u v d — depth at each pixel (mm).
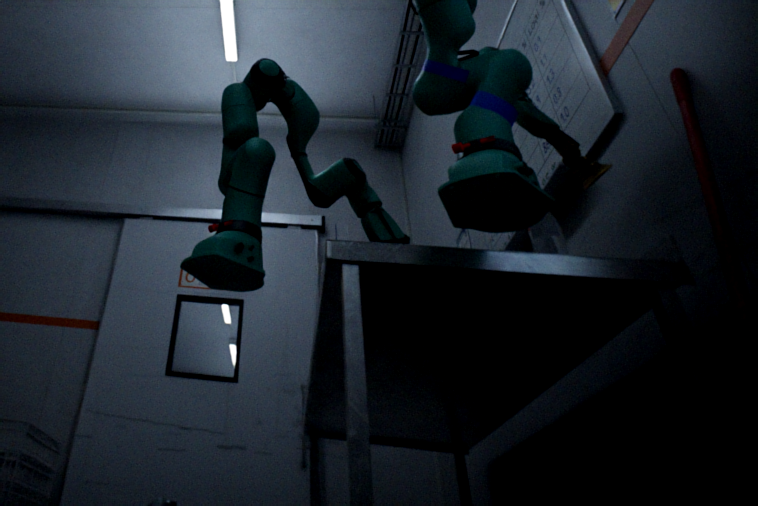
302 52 4218
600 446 1547
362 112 4646
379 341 1574
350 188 1733
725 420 963
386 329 1502
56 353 3656
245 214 1523
